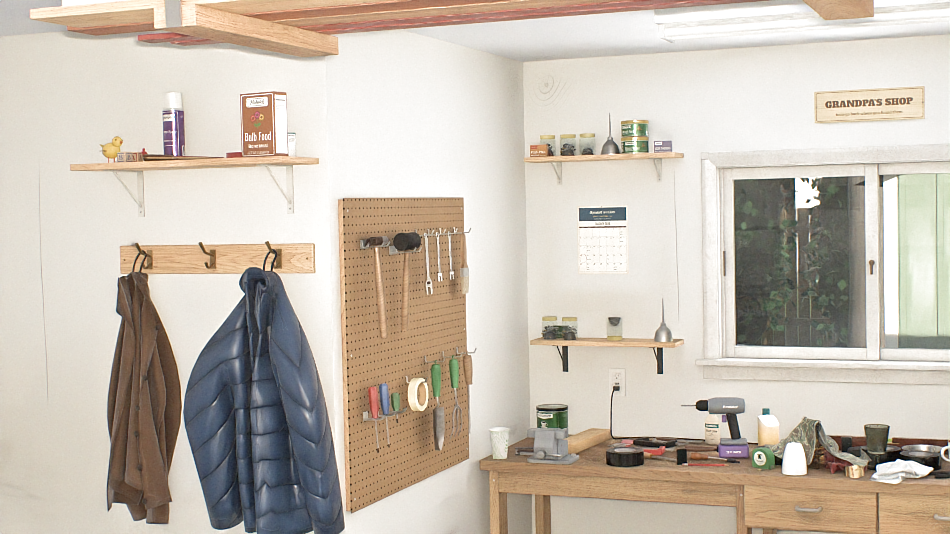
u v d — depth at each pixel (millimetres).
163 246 4274
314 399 3881
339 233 4118
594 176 5541
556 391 5646
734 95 5312
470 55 5103
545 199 5625
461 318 4948
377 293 4203
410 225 4543
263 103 3902
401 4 2463
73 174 4412
